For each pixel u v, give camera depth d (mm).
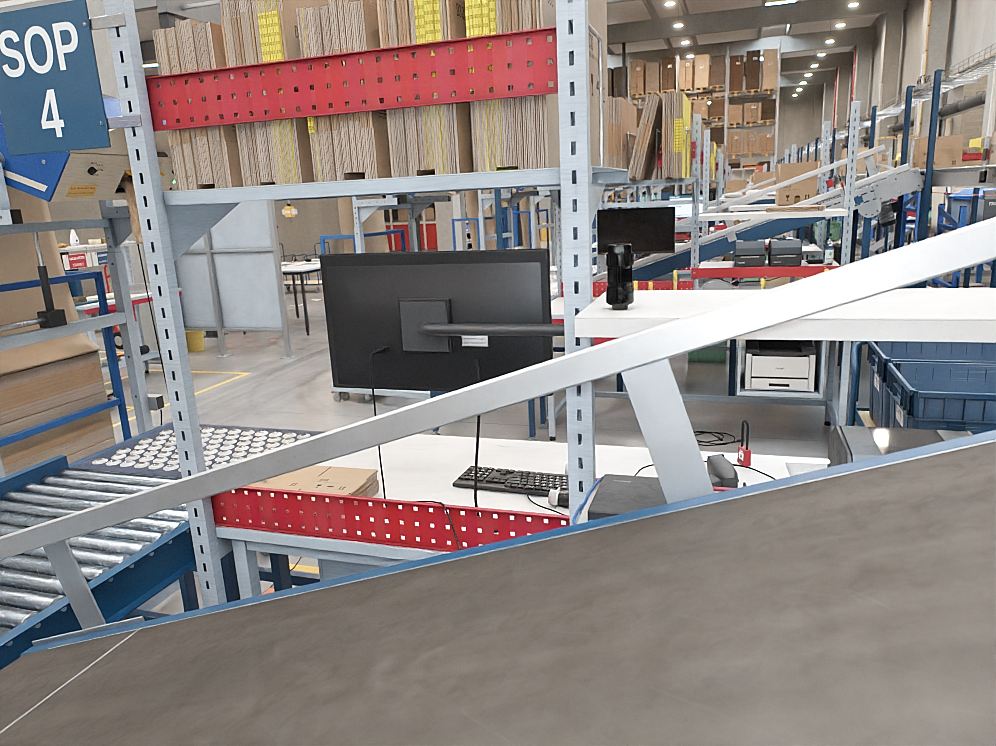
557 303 5183
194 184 1616
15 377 3104
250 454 2361
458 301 1558
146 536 1808
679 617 648
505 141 1383
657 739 508
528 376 909
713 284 4938
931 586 560
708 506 856
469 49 1356
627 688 577
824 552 664
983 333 1041
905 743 428
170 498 1150
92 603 1317
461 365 1593
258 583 1895
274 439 2503
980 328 1041
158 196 1614
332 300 1683
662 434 907
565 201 1324
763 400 5150
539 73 1321
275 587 2245
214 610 1186
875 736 441
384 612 907
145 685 966
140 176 1625
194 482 1126
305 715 727
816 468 1999
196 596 2927
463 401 946
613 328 1207
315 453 1040
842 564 634
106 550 1768
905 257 747
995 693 439
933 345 2863
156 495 1157
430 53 1378
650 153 4591
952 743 416
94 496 2091
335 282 1663
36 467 2237
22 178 2520
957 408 2161
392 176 1471
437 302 1554
